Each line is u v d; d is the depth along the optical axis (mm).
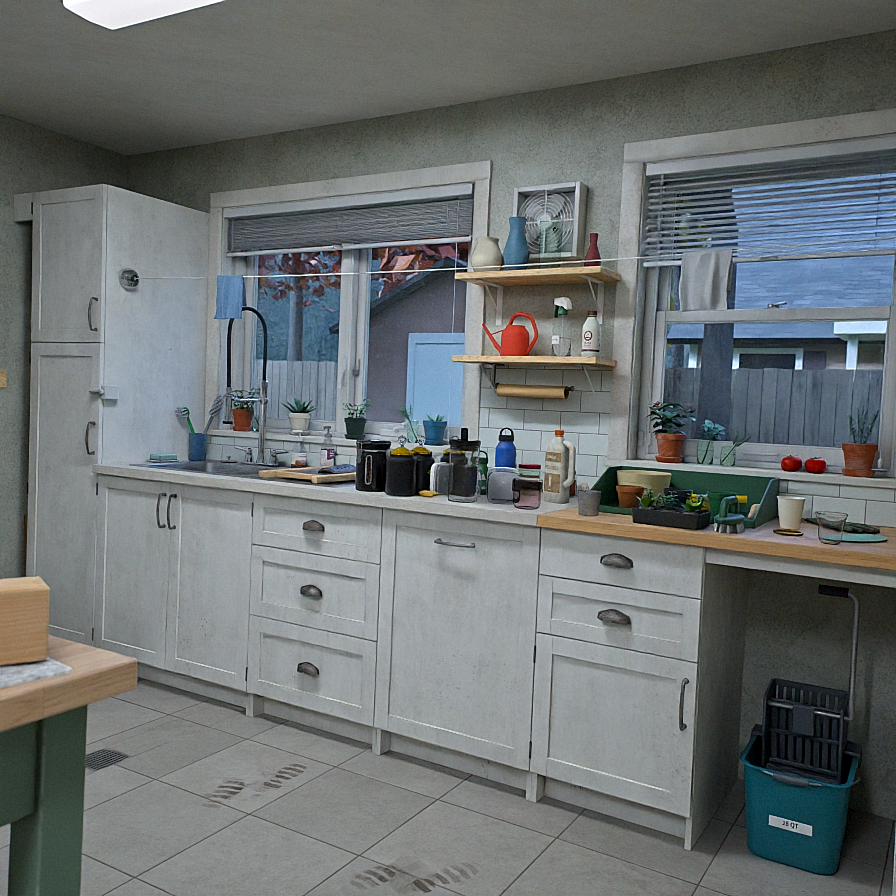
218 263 4168
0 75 3444
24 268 4061
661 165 3061
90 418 3757
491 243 3261
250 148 4066
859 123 2734
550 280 3197
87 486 3788
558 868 2346
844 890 2318
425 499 2914
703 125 2994
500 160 3397
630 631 2537
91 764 2874
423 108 3560
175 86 3451
